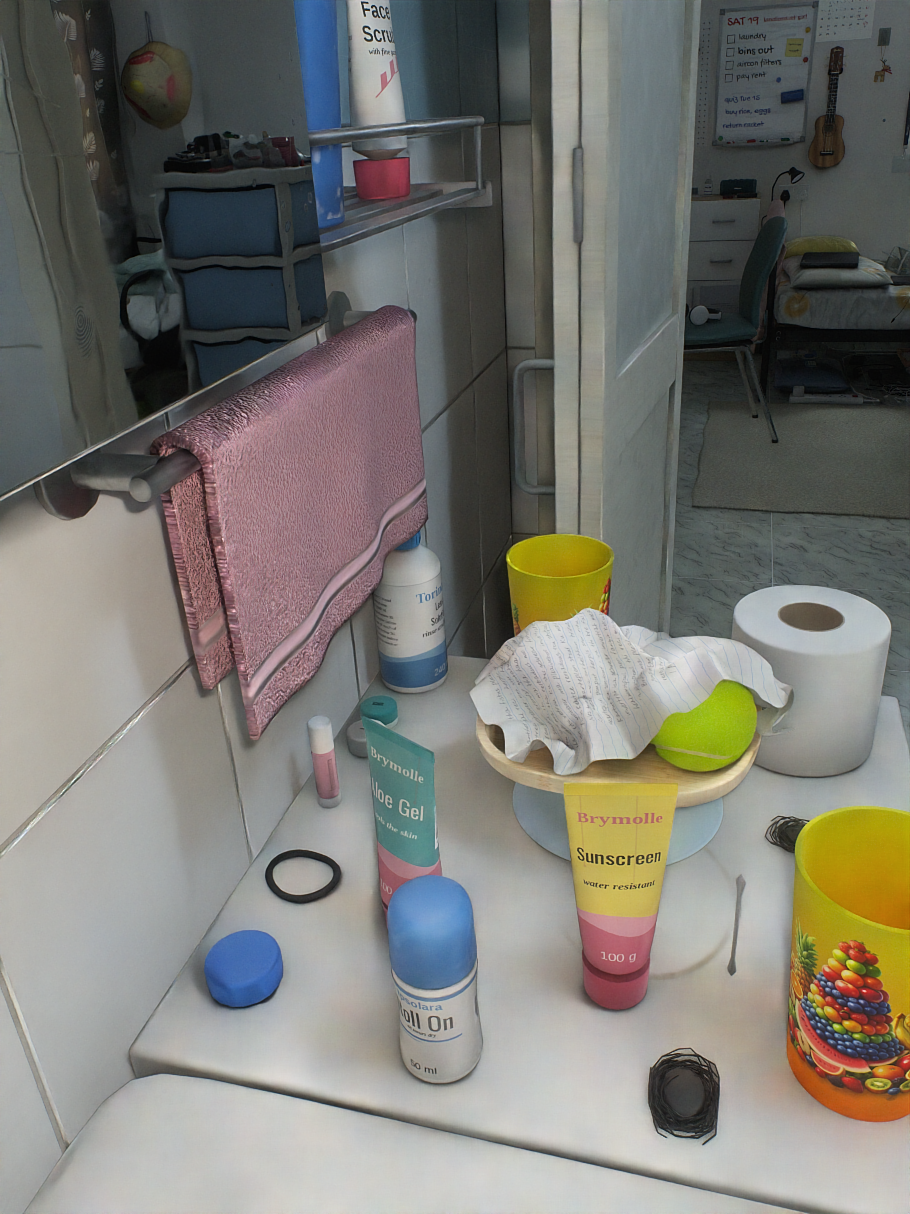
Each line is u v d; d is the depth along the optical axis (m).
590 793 0.470
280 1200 0.433
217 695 0.580
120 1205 0.435
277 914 0.589
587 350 0.838
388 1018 0.517
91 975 0.477
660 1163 0.439
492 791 0.684
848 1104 0.449
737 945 0.549
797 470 3.622
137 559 0.489
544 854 0.624
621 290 0.903
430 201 0.573
